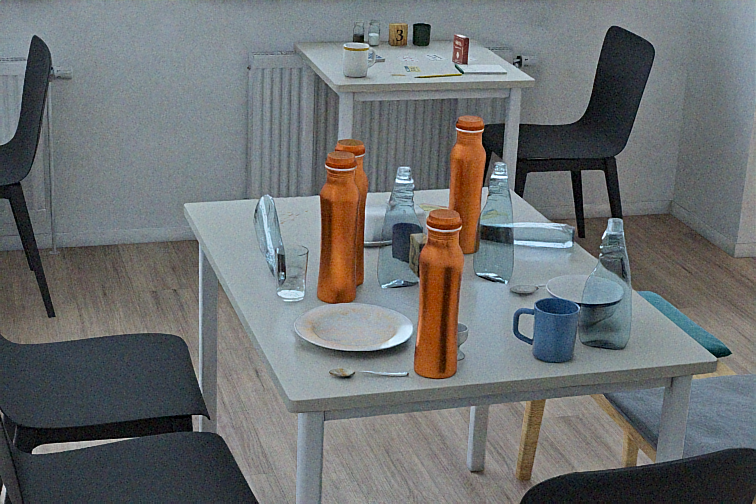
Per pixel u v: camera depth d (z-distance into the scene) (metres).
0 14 4.837
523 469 3.698
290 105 5.134
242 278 2.905
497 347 2.637
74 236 5.162
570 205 5.691
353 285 2.803
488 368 2.549
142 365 3.222
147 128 5.114
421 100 5.261
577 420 4.048
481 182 3.056
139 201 5.198
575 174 5.365
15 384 3.115
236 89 5.157
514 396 2.569
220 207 3.316
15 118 4.876
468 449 3.744
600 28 5.473
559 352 2.571
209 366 3.419
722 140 5.410
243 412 4.008
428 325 2.470
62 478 2.750
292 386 2.448
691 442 2.872
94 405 3.039
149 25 4.991
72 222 5.155
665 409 2.689
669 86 5.640
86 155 5.086
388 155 5.305
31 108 4.642
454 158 3.031
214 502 2.673
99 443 3.802
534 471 3.760
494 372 2.535
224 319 4.617
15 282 4.835
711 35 5.441
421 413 4.049
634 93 4.996
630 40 5.086
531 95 5.488
